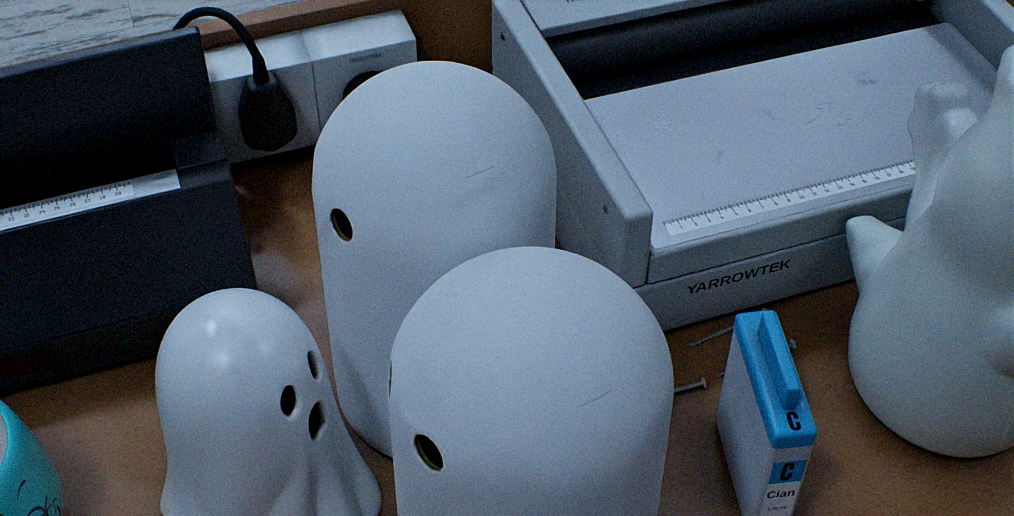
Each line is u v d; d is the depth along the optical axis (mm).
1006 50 709
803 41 1008
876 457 826
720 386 869
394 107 689
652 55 967
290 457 699
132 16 2766
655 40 962
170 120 857
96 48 809
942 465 821
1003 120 695
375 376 774
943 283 756
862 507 800
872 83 958
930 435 805
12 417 722
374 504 793
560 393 570
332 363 885
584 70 955
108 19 2760
